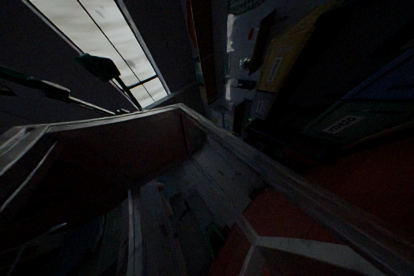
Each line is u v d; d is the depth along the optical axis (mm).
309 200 159
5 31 1192
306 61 778
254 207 1621
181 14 1686
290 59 691
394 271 139
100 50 1599
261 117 1098
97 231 1659
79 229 1695
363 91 605
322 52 881
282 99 1002
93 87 1526
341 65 864
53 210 509
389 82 564
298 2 862
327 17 552
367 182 505
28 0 1302
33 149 238
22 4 1173
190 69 2155
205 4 1267
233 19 1181
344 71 870
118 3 1507
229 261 1049
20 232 500
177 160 690
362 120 663
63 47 1309
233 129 1936
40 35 1244
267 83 854
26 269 1556
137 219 445
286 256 271
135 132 417
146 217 707
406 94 564
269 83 843
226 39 1332
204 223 2198
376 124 649
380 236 137
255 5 945
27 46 1246
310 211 166
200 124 343
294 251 244
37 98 1402
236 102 1647
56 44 1289
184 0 1568
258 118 1228
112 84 1598
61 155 313
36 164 231
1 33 1191
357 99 641
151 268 568
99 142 367
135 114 379
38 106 1433
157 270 558
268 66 787
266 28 969
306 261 227
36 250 1557
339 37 820
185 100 2492
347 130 720
